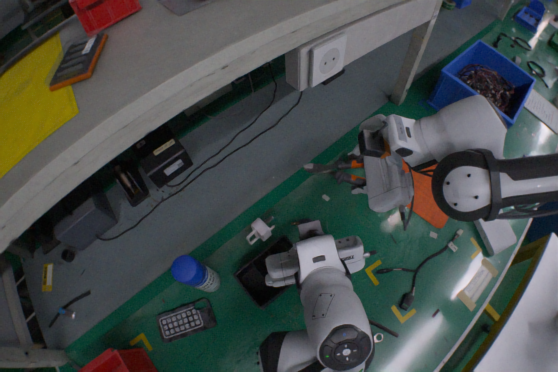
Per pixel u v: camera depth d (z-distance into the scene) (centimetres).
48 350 47.9
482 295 60.4
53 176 24.3
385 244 69.3
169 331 58.2
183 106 32.2
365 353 29.6
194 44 31.4
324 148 84.9
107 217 68.1
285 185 78.7
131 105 26.7
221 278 66.0
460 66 93.7
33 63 34.2
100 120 25.7
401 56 108.8
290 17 33.9
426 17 59.3
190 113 92.1
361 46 49.6
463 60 90.8
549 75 109.0
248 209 75.3
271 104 94.3
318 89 98.0
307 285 40.4
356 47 48.7
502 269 63.3
